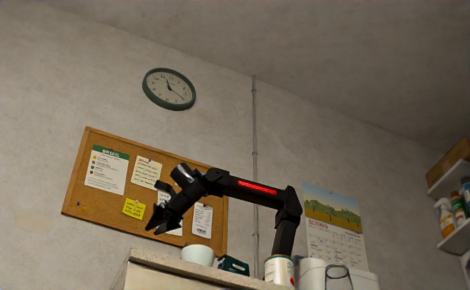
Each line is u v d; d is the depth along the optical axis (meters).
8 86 2.146
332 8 2.589
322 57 2.798
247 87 2.825
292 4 2.580
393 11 2.588
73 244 1.832
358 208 2.584
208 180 1.651
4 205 1.807
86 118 2.220
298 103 2.930
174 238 2.019
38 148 2.020
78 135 2.145
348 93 2.964
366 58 2.795
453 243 2.608
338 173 2.694
